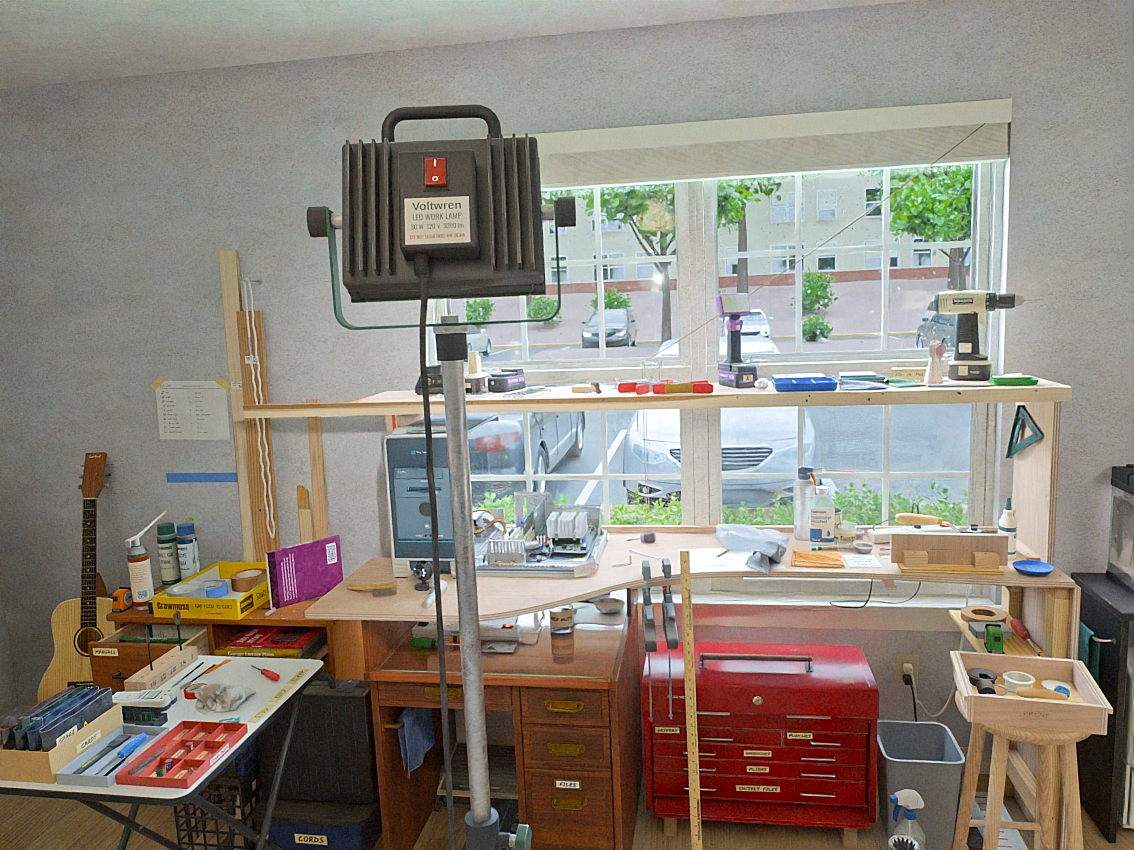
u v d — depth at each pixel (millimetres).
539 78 2697
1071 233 2516
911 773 2385
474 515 2780
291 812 2492
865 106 2554
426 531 2422
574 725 2220
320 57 2801
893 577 2307
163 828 2691
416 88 2765
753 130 2599
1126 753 2419
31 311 3121
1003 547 2289
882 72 2532
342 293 2914
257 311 2927
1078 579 2591
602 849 2255
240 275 2965
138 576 2765
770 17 2559
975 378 2396
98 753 1858
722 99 2617
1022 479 2458
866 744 2422
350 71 2792
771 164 2615
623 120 2675
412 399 2542
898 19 2503
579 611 2615
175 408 3084
